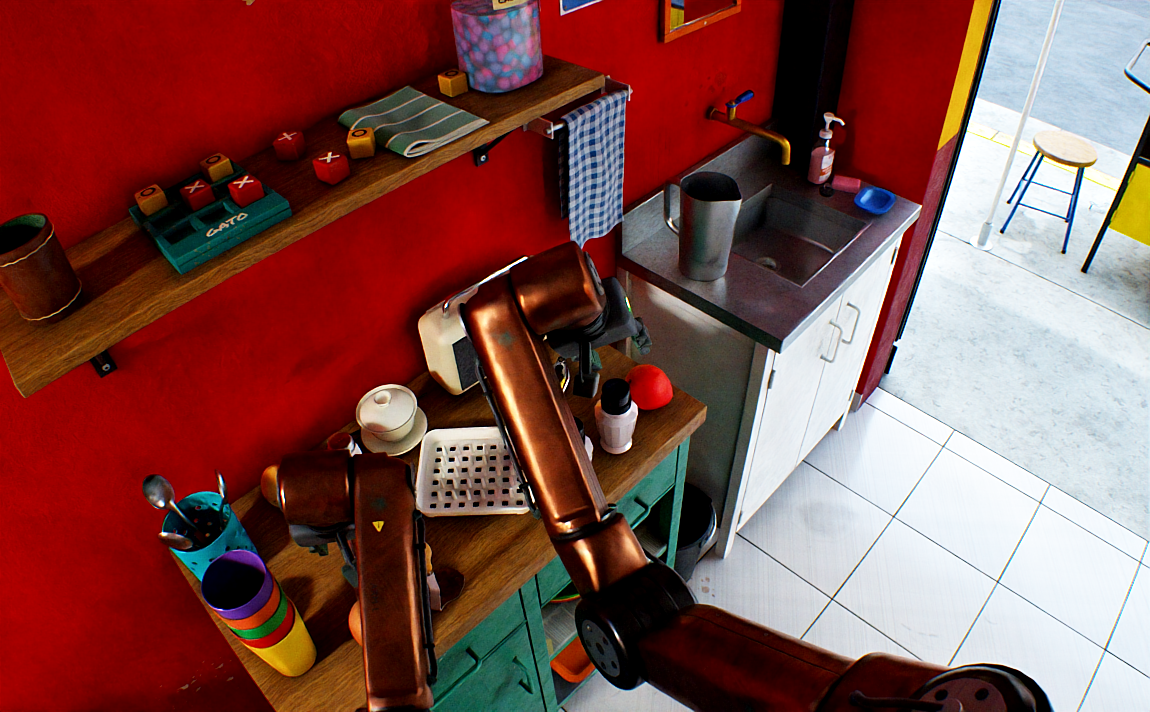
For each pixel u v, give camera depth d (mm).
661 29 1318
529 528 1069
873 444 2192
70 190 732
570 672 1609
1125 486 1983
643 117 1422
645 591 683
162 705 1209
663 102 1445
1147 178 2351
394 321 1205
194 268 705
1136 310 2552
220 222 727
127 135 752
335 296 1090
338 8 865
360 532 704
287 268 1003
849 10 1581
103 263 726
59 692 1017
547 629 1401
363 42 915
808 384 1708
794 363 1549
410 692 643
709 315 1465
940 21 1455
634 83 1352
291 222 753
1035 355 2415
